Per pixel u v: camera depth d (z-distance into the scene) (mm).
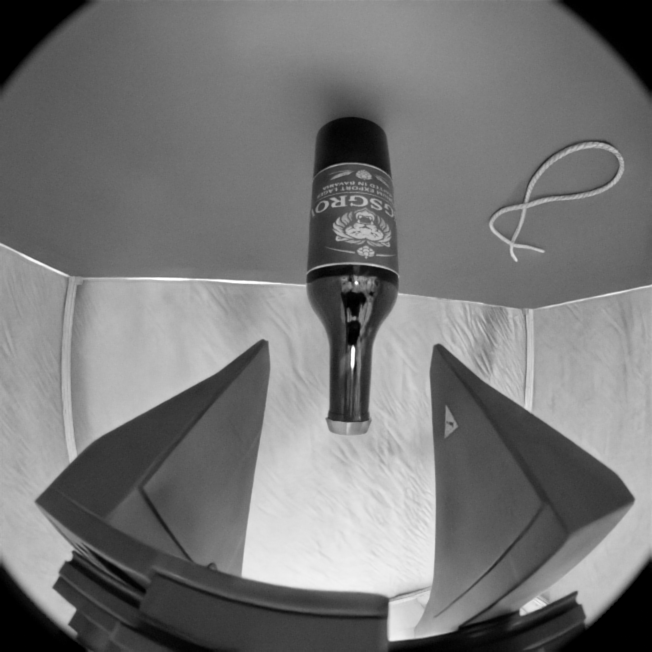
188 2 55
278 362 625
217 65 104
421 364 696
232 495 67
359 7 69
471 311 742
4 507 185
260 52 99
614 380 451
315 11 73
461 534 53
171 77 105
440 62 98
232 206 286
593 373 522
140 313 573
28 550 192
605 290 452
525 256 363
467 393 64
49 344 452
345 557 609
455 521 58
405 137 171
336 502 624
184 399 60
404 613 895
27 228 237
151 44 75
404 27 79
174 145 173
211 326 605
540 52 63
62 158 141
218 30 79
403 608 939
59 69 58
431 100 130
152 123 142
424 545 658
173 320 593
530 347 762
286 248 419
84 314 543
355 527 623
